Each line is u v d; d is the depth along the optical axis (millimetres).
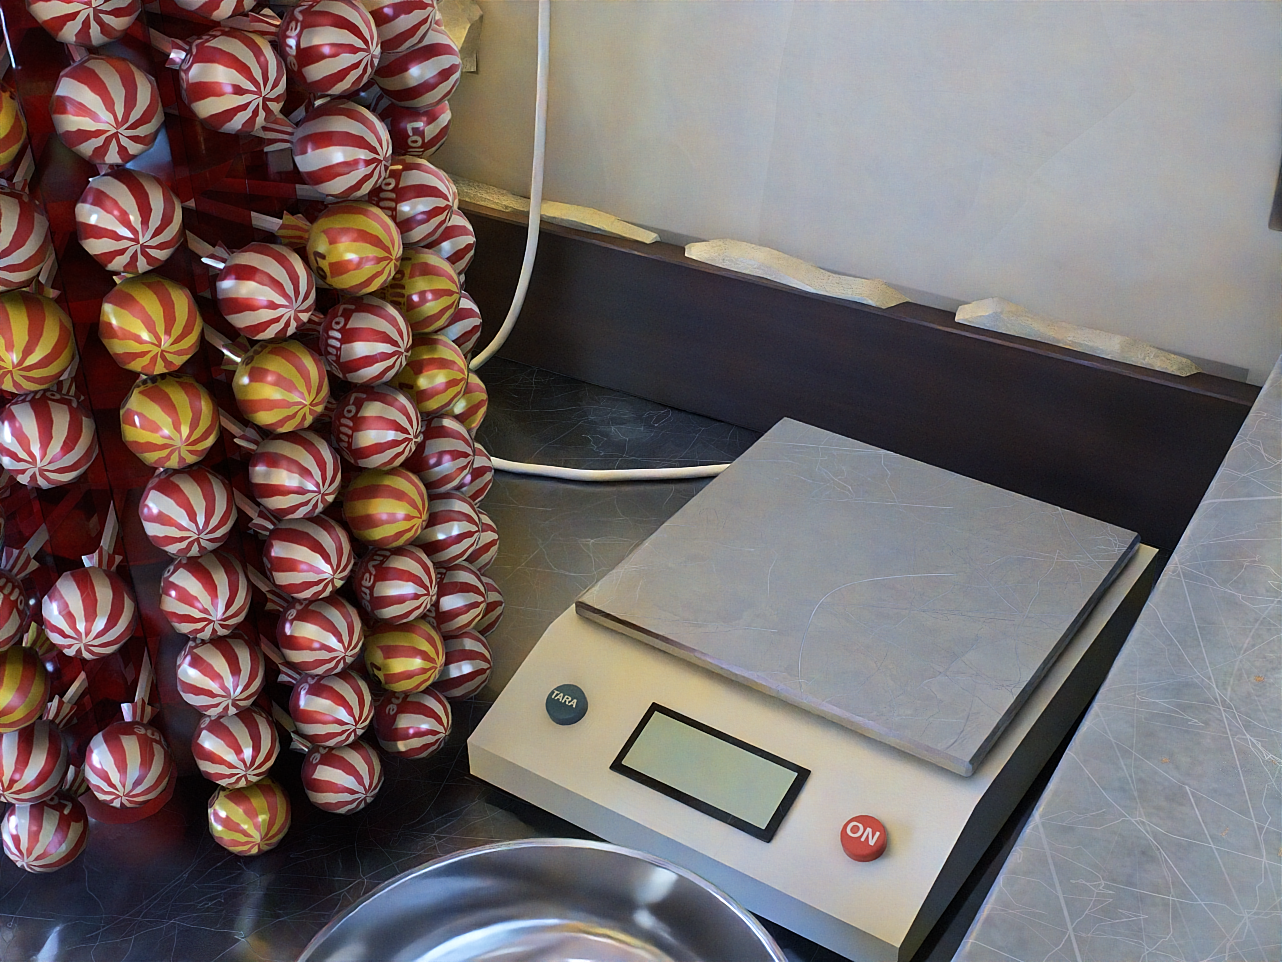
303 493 448
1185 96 573
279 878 519
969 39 602
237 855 527
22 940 501
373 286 443
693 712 528
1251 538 434
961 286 653
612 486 689
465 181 751
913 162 637
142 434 419
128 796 476
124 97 374
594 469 699
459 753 563
